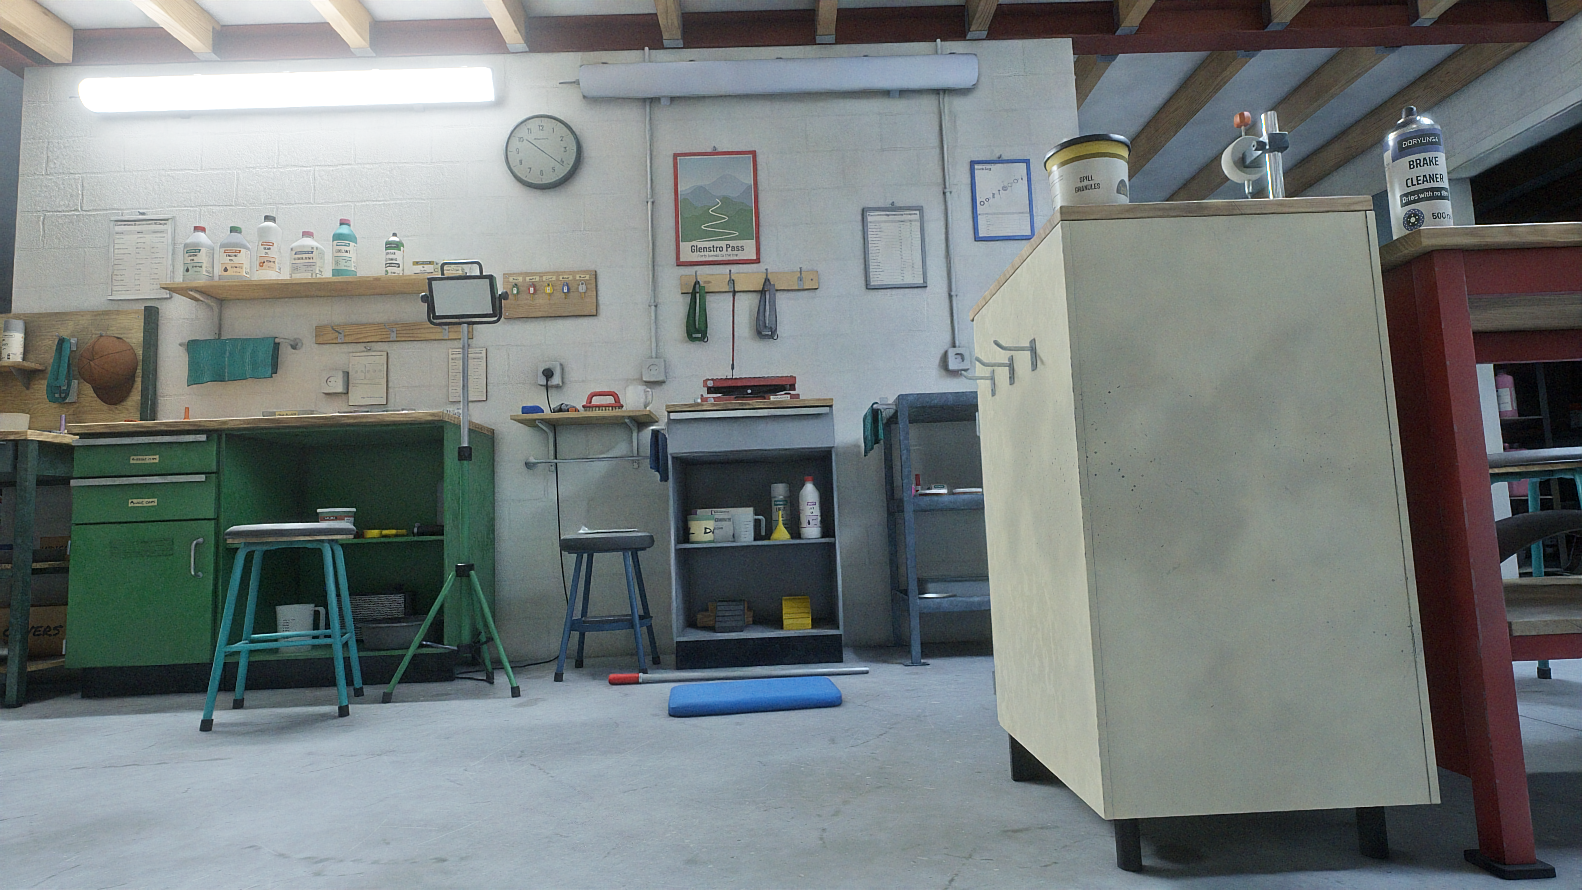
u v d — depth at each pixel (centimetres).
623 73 322.7
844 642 316.3
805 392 325.5
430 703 236.9
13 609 259.7
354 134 332.5
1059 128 338.0
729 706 206.9
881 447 323.9
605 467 321.2
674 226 331.1
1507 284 108.5
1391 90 426.8
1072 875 105.7
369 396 321.1
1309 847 111.4
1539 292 108.6
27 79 332.4
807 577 317.5
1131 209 110.1
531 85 335.8
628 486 320.6
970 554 320.4
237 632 277.5
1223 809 102.9
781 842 120.9
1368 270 110.1
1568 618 104.1
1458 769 108.1
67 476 282.9
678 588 284.1
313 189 330.0
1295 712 104.3
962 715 195.6
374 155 331.8
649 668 283.1
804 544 318.7
